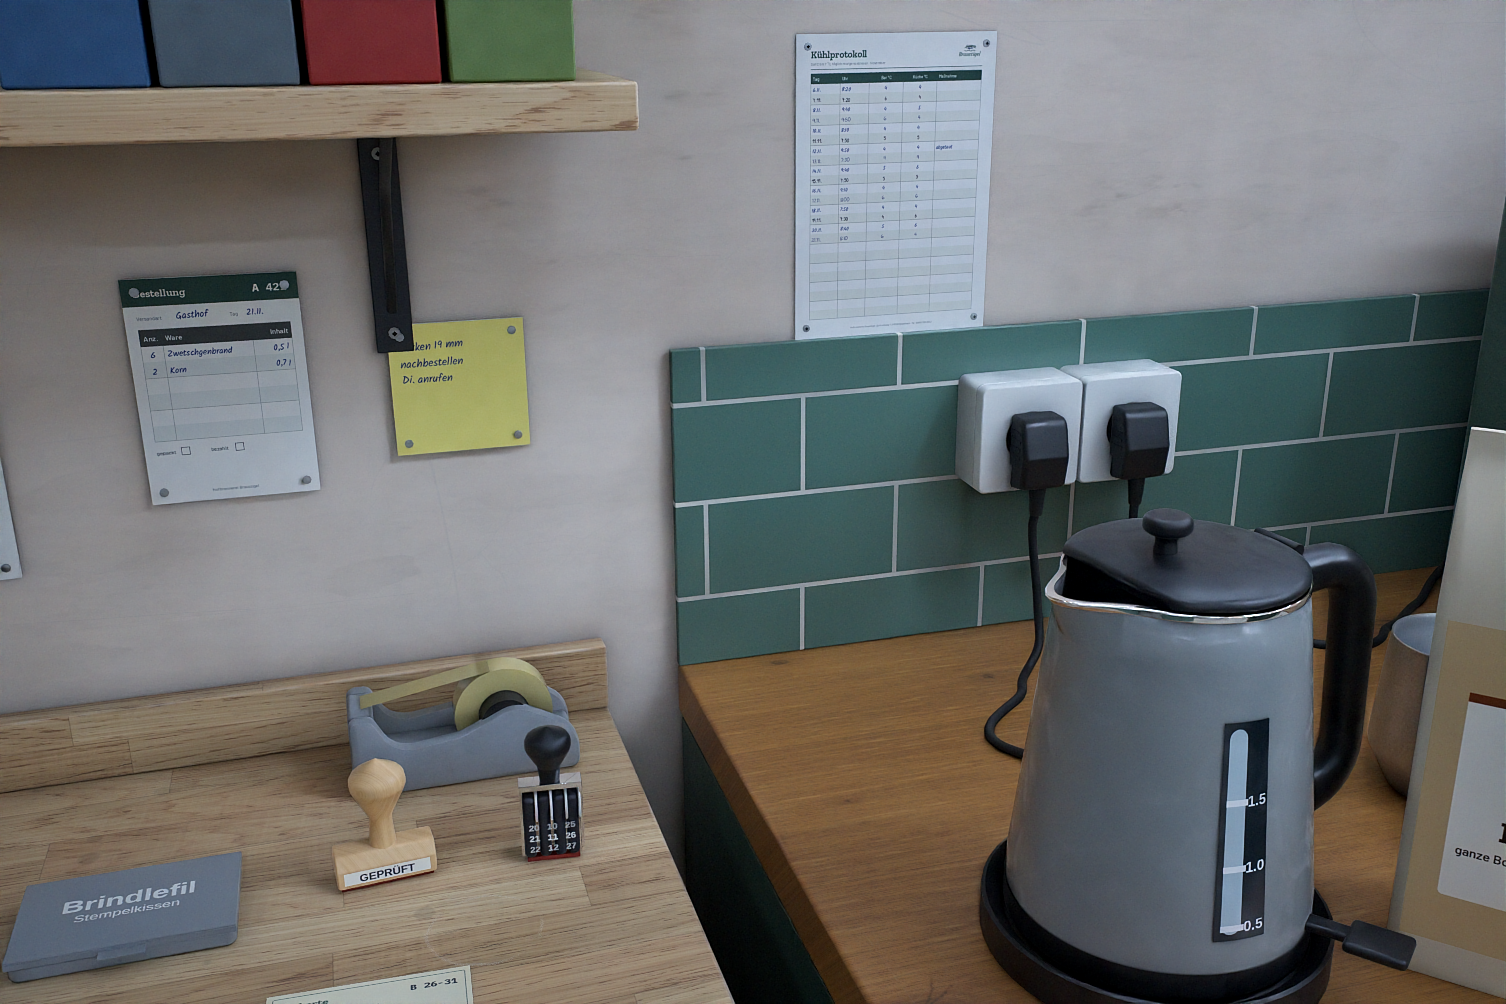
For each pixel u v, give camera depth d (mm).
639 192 986
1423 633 933
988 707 1034
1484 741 702
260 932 824
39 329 907
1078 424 1082
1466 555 692
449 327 973
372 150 923
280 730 1012
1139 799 687
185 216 910
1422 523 1261
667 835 1153
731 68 977
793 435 1065
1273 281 1152
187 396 939
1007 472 1078
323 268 943
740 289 1028
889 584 1129
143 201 900
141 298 913
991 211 1064
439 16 732
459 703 978
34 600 957
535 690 991
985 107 1035
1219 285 1139
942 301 1073
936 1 1003
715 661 1107
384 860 863
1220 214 1119
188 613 988
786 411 1058
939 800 915
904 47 1005
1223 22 1070
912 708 1033
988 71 1027
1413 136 1147
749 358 1037
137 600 976
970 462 1083
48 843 914
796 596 1108
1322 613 1187
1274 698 676
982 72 1026
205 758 1003
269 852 901
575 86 717
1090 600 779
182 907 823
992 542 1143
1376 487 1235
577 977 784
